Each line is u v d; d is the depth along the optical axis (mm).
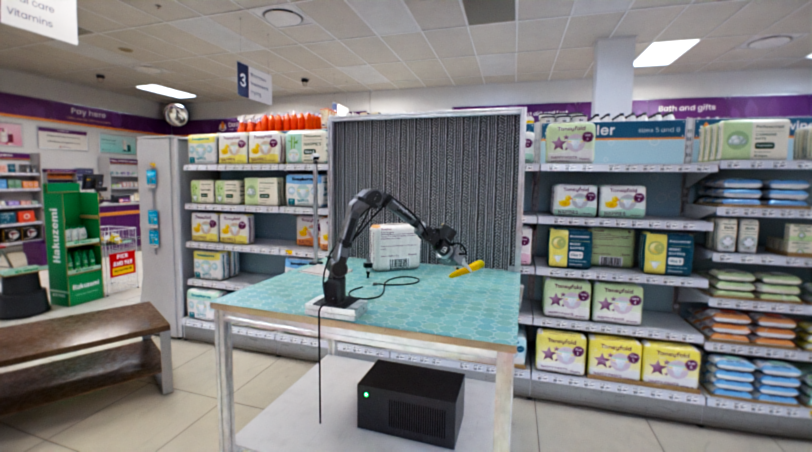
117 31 5069
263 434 1652
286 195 2855
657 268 2164
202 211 3169
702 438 2000
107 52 5904
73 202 4177
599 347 2222
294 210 2807
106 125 8491
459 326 1277
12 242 6646
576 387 2272
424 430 1605
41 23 2664
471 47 5622
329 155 2357
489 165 2089
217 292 3058
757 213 1982
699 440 1985
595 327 2263
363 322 1304
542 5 4228
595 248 2362
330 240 2395
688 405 2103
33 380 2184
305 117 3305
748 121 1983
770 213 1965
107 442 1917
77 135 7937
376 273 1994
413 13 4485
